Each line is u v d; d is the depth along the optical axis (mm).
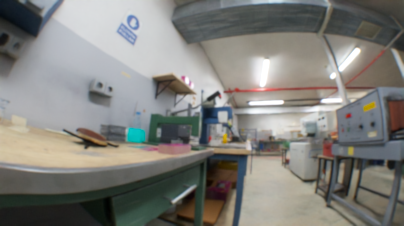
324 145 1322
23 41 166
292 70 2954
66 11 360
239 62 2915
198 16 1342
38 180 54
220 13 1279
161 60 1262
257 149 6209
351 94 3761
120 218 174
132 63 910
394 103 280
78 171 112
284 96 4933
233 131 1565
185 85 1283
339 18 855
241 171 688
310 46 1972
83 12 469
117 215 171
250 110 6771
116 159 230
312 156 1854
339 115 942
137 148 459
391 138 249
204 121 899
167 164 299
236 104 6593
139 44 966
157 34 1182
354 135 674
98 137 344
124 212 189
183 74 1715
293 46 2098
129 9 805
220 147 778
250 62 2868
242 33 1561
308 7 928
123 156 273
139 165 216
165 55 1327
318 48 1956
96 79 593
